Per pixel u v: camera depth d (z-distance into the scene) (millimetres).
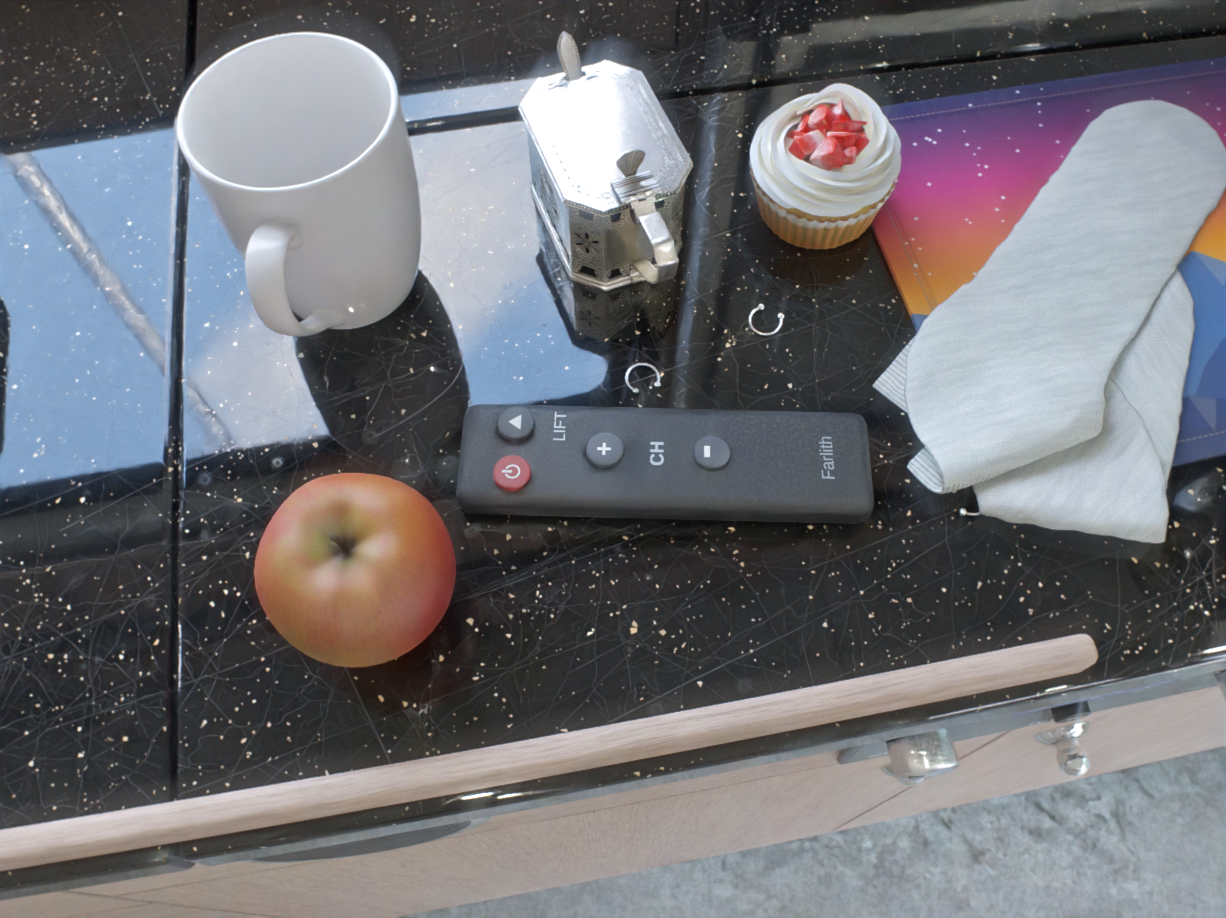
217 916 713
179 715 364
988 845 1147
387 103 385
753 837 926
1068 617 380
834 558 391
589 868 899
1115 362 422
